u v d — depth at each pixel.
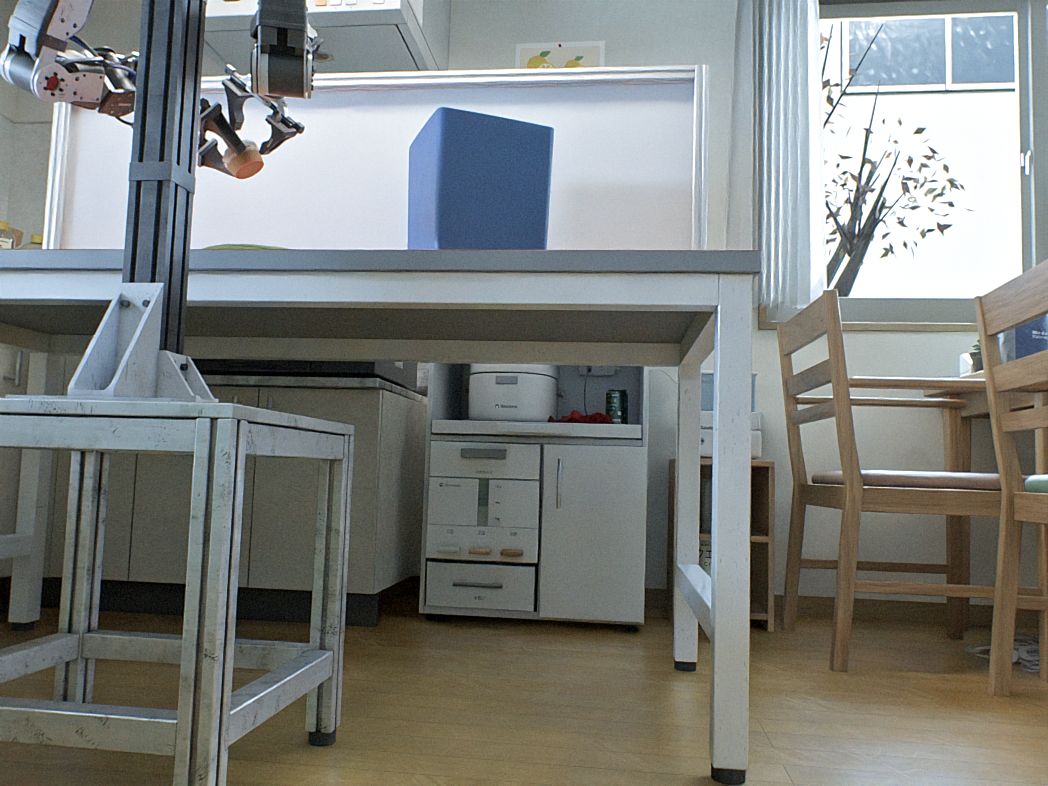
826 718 1.439
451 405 2.539
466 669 1.705
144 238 1.108
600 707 1.461
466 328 1.709
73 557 1.290
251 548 2.110
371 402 2.103
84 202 2.066
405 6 2.251
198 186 2.035
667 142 1.910
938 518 2.493
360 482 2.088
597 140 1.930
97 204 2.062
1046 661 1.756
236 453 0.907
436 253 1.214
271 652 1.234
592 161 1.927
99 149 2.074
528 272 1.208
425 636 2.023
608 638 2.073
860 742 1.313
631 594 2.150
